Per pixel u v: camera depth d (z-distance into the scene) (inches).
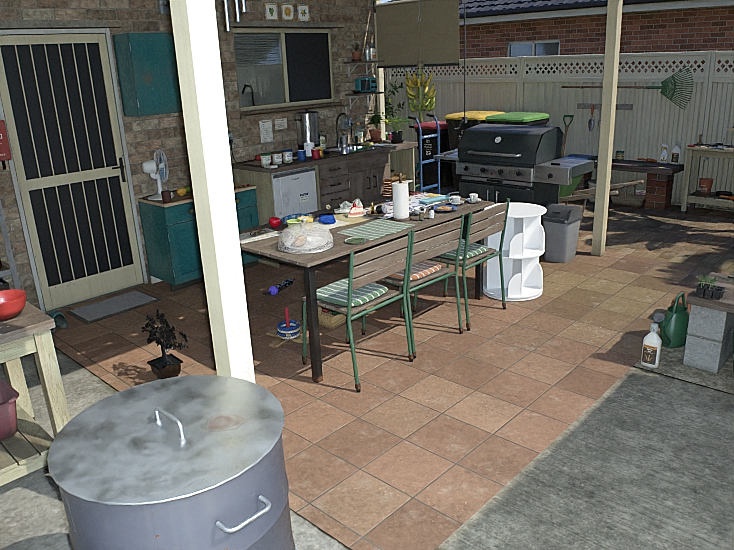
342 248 138.06
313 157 227.01
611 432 116.59
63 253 190.12
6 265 167.88
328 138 260.65
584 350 149.90
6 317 102.20
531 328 163.57
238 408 65.04
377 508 99.61
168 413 61.23
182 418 63.41
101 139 191.60
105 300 196.55
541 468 107.39
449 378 139.80
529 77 324.95
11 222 176.94
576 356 147.09
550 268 209.30
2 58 167.18
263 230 152.45
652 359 139.01
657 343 137.49
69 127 184.13
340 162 235.12
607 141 206.53
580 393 130.82
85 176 190.13
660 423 118.53
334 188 235.46
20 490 106.87
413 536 93.23
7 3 164.91
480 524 94.99
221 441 59.30
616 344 152.16
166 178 210.47
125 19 189.42
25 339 101.11
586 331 160.18
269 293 192.22
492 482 104.49
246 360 79.77
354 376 134.82
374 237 145.09
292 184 220.38
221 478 53.94
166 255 199.46
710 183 265.55
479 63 343.05
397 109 384.21
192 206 199.43
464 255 158.13
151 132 203.10
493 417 123.67
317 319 136.30
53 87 178.53
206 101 68.46
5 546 93.68
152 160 196.80
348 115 266.68
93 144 190.43
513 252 177.95
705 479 101.98
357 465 110.73
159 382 71.30
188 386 70.08
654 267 205.61
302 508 100.41
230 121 224.41
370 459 112.27
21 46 170.07
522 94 329.08
